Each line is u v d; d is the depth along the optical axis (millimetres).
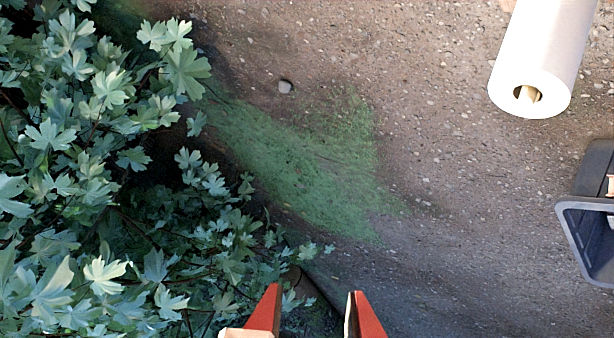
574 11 821
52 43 2373
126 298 2353
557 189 2594
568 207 2068
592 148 2188
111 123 2498
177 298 2322
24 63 2455
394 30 2154
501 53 831
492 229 3123
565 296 3453
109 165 3534
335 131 2900
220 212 3555
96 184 2185
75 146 2433
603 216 2461
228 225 3630
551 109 826
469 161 2663
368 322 180
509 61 800
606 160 2126
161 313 2353
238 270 3479
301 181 3544
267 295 190
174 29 2434
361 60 2364
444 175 2856
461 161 2696
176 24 2430
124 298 2343
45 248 2373
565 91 787
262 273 4109
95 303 2387
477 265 3578
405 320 5092
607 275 2434
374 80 2443
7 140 2424
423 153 2761
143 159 2570
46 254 2380
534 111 842
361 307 189
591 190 2074
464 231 3263
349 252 4246
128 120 2516
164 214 3550
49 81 2644
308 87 2673
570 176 2480
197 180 3268
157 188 3420
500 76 809
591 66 1943
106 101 2167
